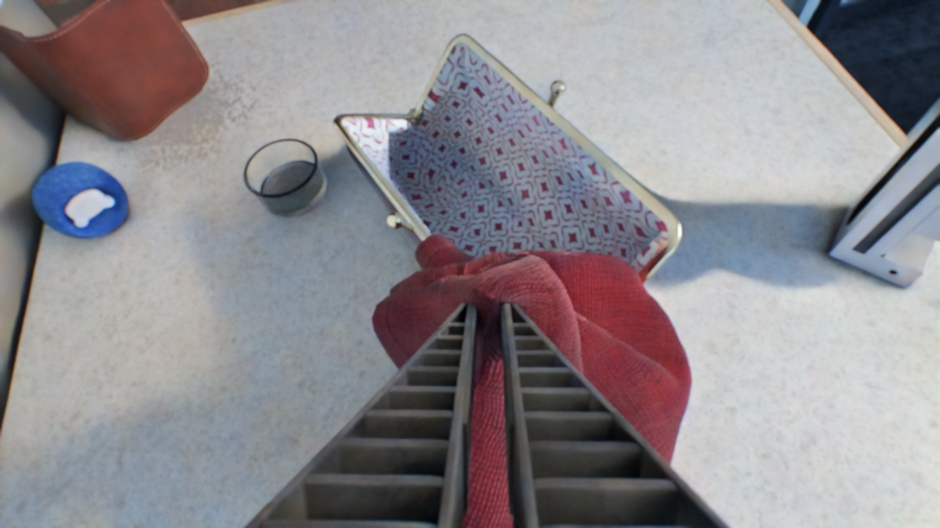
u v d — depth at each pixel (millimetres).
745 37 484
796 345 340
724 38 486
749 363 337
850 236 346
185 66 486
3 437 358
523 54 500
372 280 392
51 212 392
